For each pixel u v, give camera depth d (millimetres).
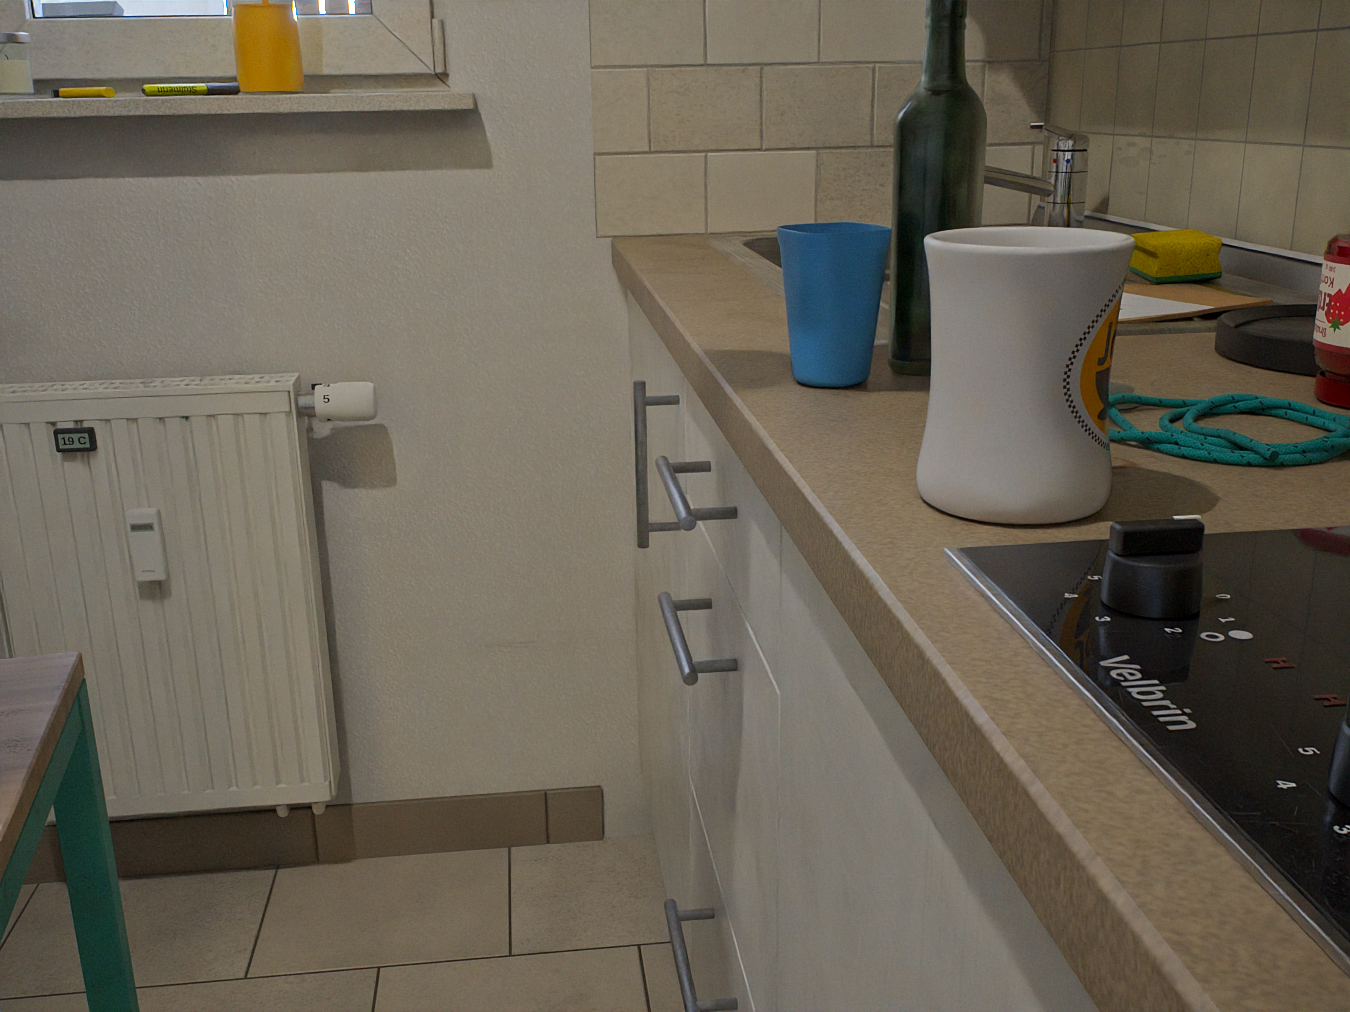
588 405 1845
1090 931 330
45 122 1658
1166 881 320
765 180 1781
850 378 849
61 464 1693
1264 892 314
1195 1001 281
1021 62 1775
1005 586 496
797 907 815
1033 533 570
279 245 1734
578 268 1787
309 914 1868
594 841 2038
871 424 761
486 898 1898
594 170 1753
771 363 937
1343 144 1161
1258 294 1187
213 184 1702
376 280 1761
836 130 1772
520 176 1743
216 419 1696
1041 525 580
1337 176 1172
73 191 1686
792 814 815
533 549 1898
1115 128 1592
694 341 1026
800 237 819
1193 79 1407
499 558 1896
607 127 1737
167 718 1804
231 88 1691
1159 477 648
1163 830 341
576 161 1746
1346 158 1158
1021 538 564
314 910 1877
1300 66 1217
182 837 1959
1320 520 580
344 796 1979
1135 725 387
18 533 1713
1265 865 318
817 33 1733
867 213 1810
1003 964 452
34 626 1752
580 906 1875
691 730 1320
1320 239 1201
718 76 1734
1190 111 1416
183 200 1704
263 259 1737
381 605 1897
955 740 429
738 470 952
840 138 1776
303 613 1782
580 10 1691
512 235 1764
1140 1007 305
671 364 1329
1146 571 459
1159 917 306
